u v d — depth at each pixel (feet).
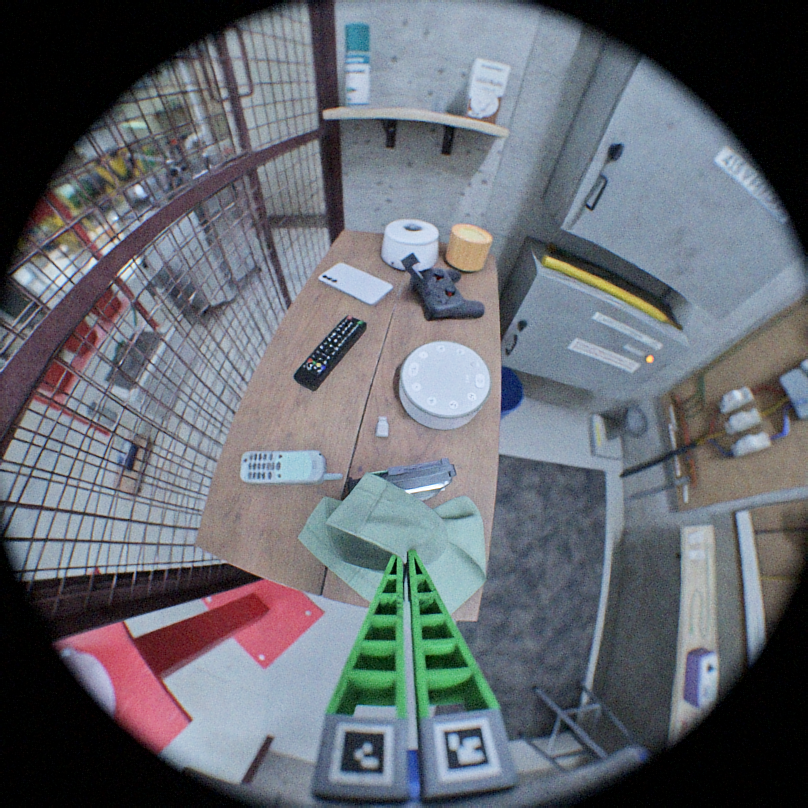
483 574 1.043
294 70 2.499
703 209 0.787
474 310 1.658
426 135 1.386
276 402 1.377
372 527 0.545
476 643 2.788
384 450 1.320
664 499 2.874
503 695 2.368
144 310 3.833
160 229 0.595
